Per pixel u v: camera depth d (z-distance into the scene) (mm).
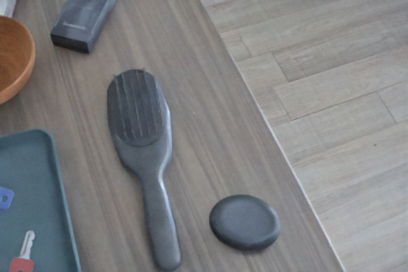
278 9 1839
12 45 612
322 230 533
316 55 1742
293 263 515
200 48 644
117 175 557
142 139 555
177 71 626
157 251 501
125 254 515
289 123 1608
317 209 1470
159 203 524
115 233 526
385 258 1401
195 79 621
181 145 577
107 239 522
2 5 634
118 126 565
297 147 1568
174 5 679
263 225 516
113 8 674
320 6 1854
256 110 602
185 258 515
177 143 578
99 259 512
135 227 529
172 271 495
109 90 594
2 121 586
